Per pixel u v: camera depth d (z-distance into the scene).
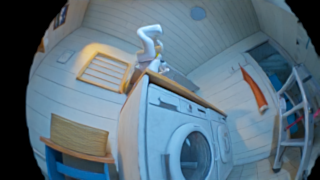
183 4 0.731
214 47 1.568
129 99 0.531
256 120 0.928
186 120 0.542
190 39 1.416
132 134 0.318
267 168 0.381
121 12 0.650
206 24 1.082
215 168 0.595
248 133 0.978
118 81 0.918
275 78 1.080
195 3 0.698
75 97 0.465
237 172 0.686
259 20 0.552
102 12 0.457
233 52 1.407
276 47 0.597
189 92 0.607
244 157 0.897
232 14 0.746
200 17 0.917
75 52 0.446
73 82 0.454
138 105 0.333
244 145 0.969
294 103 0.269
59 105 0.283
